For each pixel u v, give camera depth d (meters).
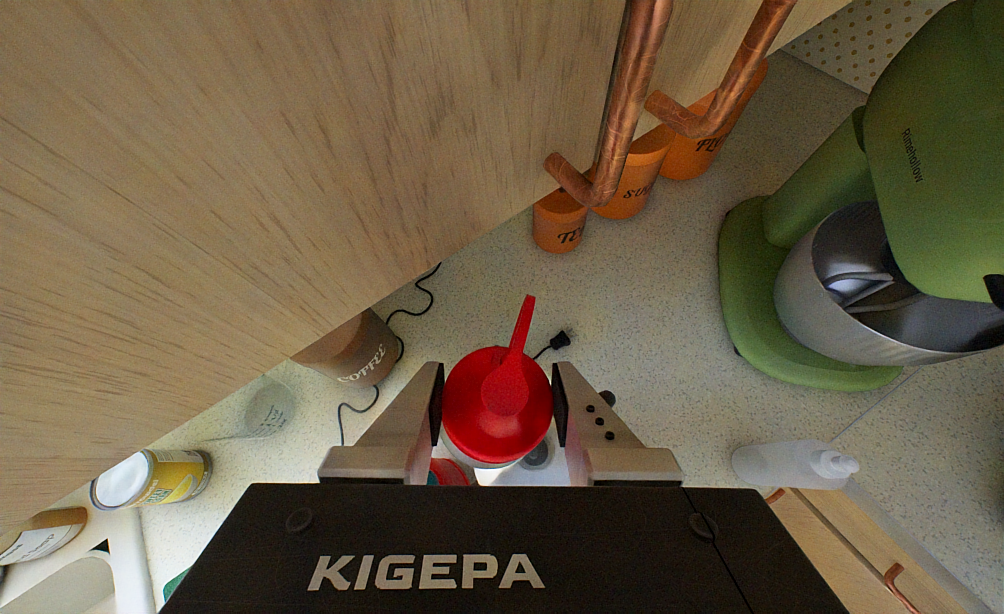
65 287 0.100
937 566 0.493
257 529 0.091
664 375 0.610
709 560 0.083
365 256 0.156
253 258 0.125
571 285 0.691
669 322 0.645
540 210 0.624
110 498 0.514
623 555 0.084
